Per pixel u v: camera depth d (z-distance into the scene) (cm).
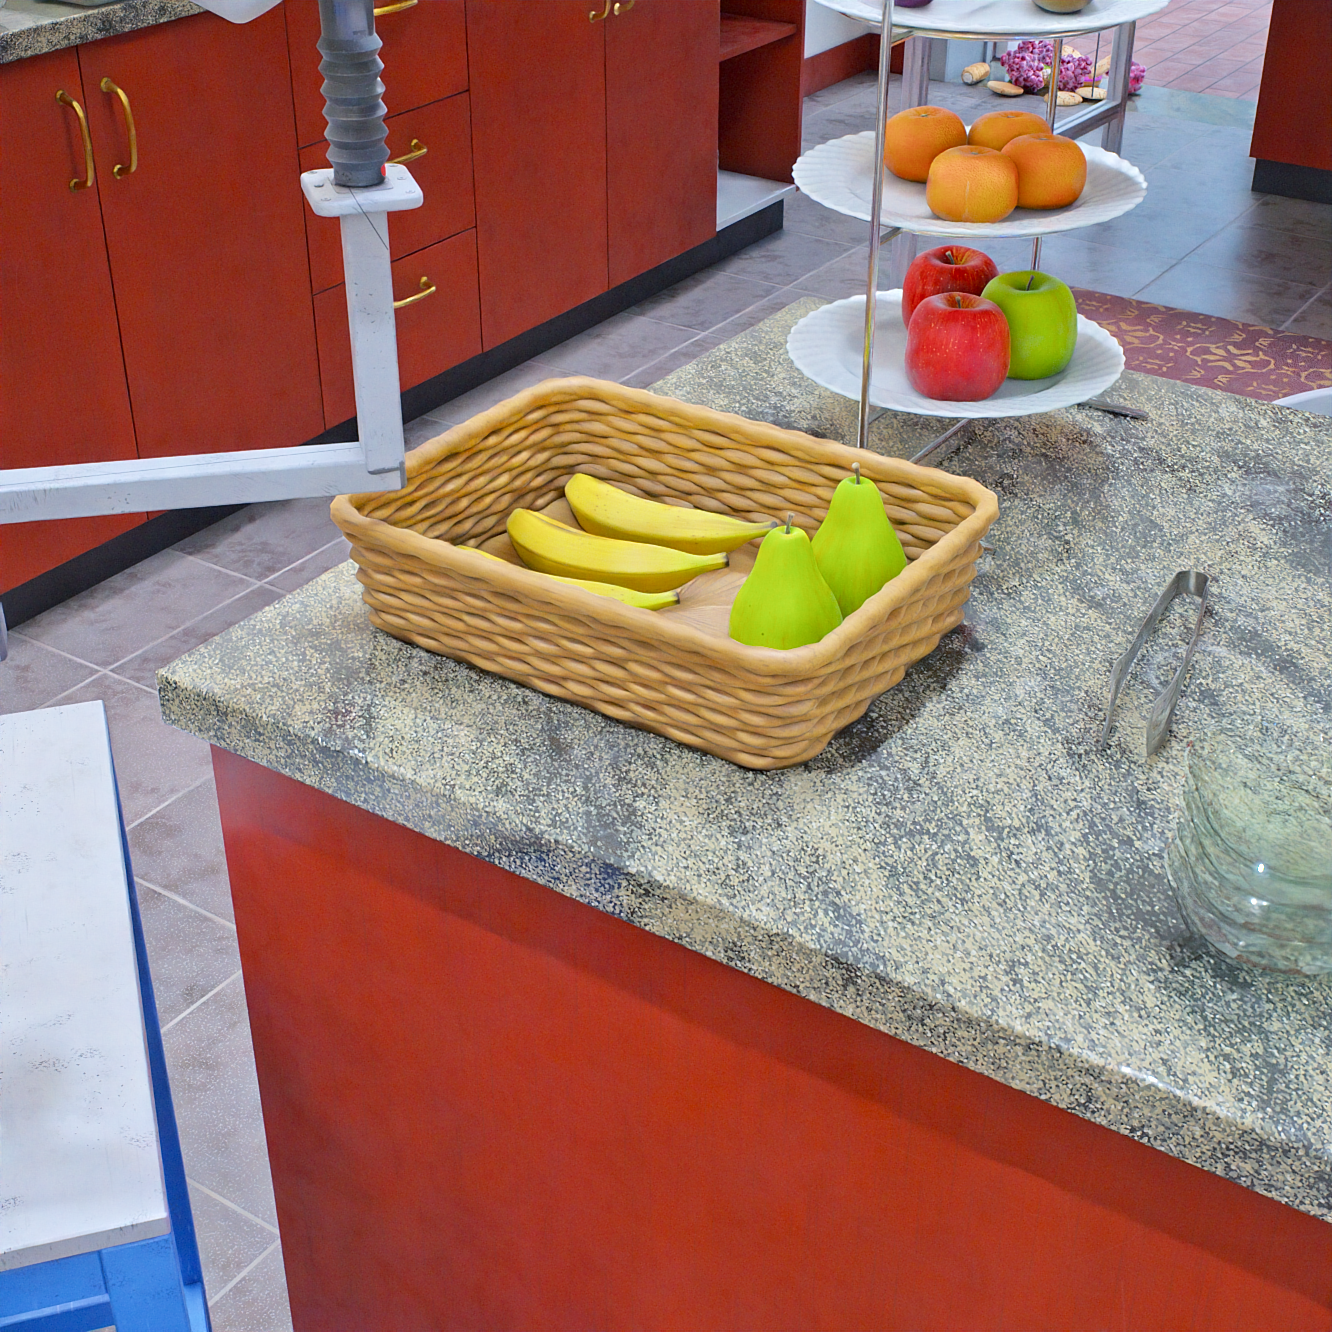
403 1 329.0
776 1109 108.8
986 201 131.2
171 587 317.0
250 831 126.4
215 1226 200.4
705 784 110.7
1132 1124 91.7
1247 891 102.3
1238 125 549.1
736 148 467.7
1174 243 462.8
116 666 295.7
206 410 318.6
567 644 114.4
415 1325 141.8
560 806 108.8
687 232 425.1
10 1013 118.4
